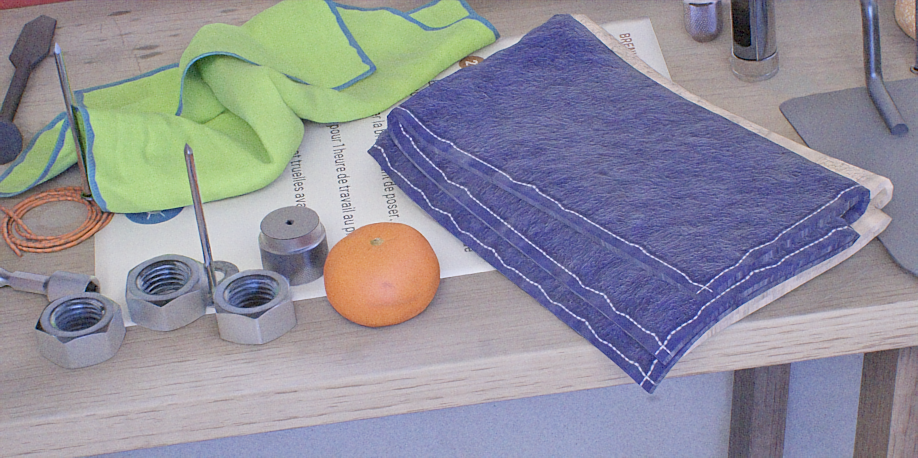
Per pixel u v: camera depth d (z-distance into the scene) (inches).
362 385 48.12
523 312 49.01
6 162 54.84
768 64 54.39
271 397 48.09
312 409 48.31
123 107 55.75
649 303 47.55
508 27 57.41
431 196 51.61
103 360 48.99
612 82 52.70
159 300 49.25
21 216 53.20
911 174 51.09
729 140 50.60
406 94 55.19
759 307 48.20
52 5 60.20
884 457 51.81
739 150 50.28
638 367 47.28
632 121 51.50
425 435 70.64
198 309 49.66
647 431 71.20
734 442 68.51
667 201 49.20
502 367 48.16
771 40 54.21
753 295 47.51
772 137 51.69
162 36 58.57
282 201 52.78
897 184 50.85
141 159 52.68
